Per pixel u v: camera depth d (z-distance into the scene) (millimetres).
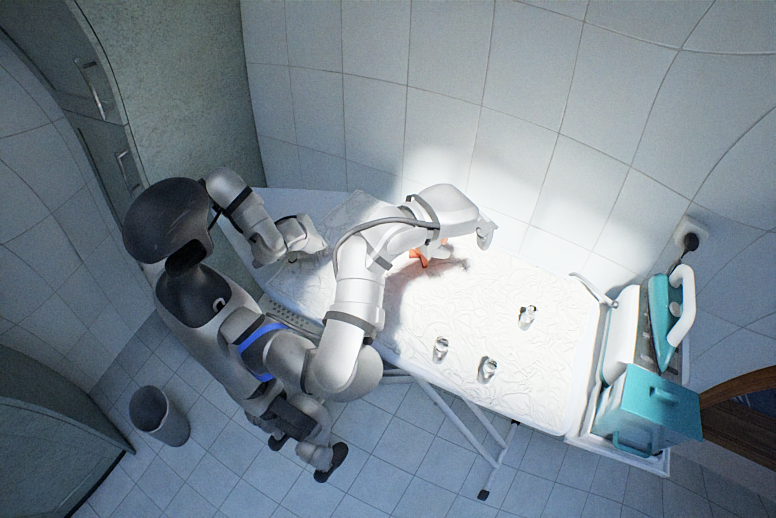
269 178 1465
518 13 628
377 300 453
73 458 1008
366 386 432
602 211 857
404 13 759
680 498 1193
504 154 911
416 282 878
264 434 1477
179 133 984
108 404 1458
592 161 786
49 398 947
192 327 529
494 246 957
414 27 777
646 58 539
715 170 592
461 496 1315
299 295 848
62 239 1151
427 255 548
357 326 420
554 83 708
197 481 1291
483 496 1281
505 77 764
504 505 1272
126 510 1145
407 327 800
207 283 557
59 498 1010
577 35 592
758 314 731
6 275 992
